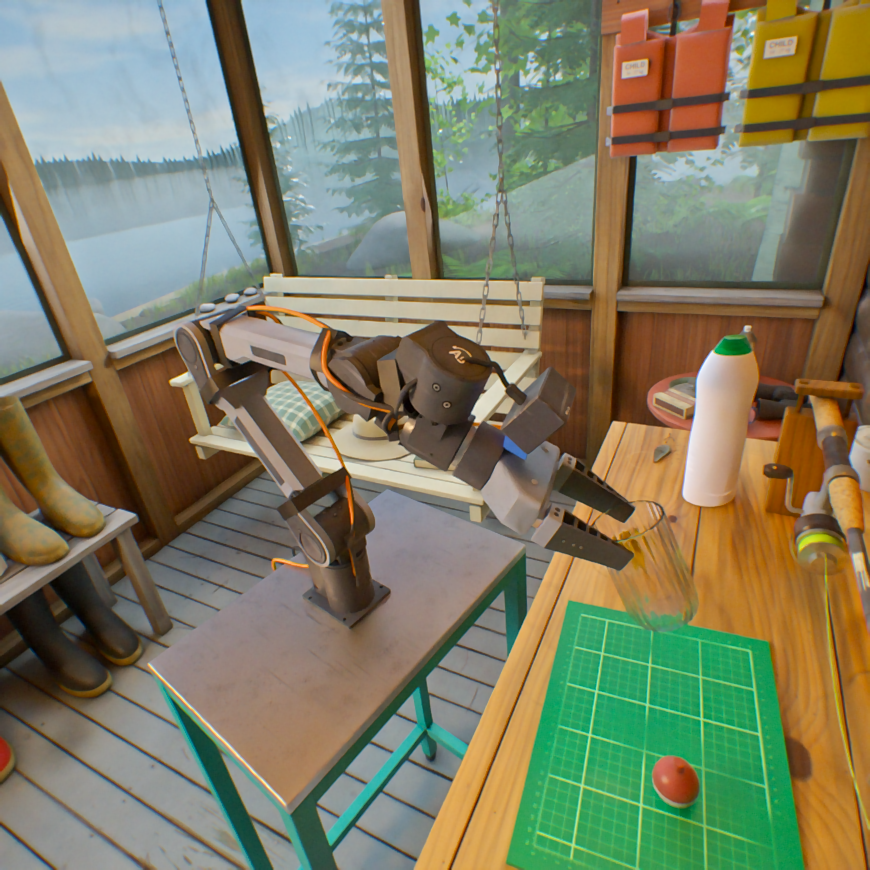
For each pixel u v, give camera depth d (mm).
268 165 2398
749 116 1477
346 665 664
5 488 1715
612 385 2092
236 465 2559
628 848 448
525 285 1752
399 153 2052
